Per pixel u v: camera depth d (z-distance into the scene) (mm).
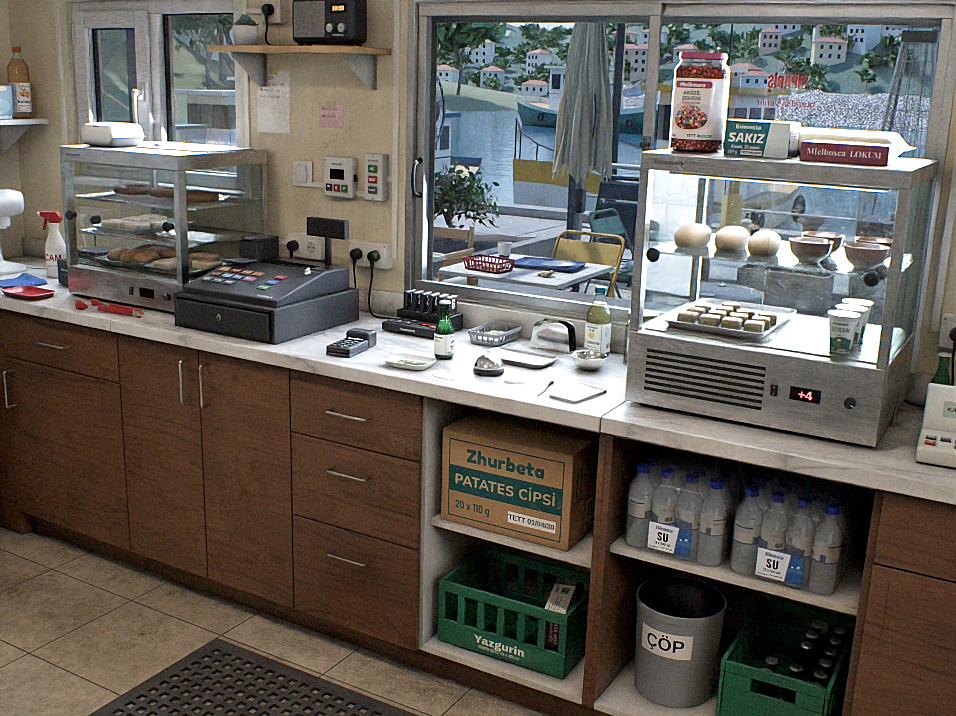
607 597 2682
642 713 2684
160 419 3321
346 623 3093
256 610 3381
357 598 3049
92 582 3526
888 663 2280
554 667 2827
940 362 2645
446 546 3018
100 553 3739
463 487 2848
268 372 3038
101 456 3513
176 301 3204
